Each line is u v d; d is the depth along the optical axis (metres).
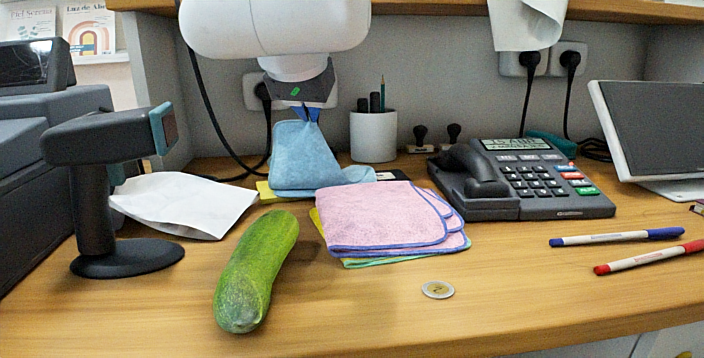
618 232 0.434
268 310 0.311
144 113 0.315
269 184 0.537
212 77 0.705
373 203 0.446
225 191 0.488
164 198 0.455
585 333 0.297
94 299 0.319
